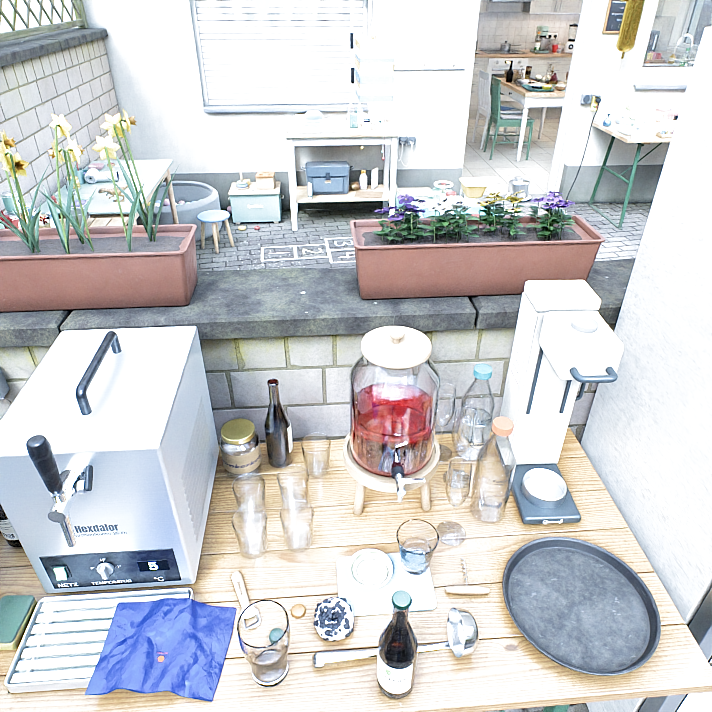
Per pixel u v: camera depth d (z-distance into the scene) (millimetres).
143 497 1006
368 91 2913
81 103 3961
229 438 1354
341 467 1456
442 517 1322
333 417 1581
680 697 1271
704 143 1070
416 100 4883
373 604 1134
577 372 1060
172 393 1063
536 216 1490
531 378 1273
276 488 1396
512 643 1071
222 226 4971
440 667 1034
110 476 972
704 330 1092
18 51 3049
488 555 1235
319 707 976
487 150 7208
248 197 4883
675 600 1219
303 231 4878
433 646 1061
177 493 1044
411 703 982
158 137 4885
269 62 4697
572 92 5130
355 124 4616
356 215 5212
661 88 4944
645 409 1303
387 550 1245
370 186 5125
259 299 1418
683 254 1145
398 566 1207
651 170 5394
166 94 4704
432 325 1390
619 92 4978
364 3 4507
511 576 1187
